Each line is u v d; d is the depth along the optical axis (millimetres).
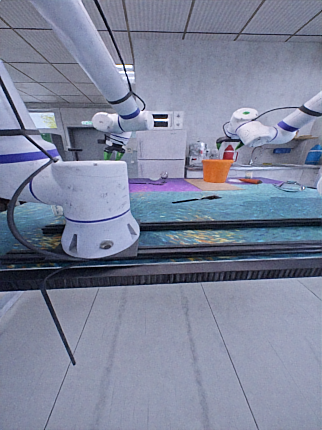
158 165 1629
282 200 801
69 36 308
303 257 359
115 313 718
